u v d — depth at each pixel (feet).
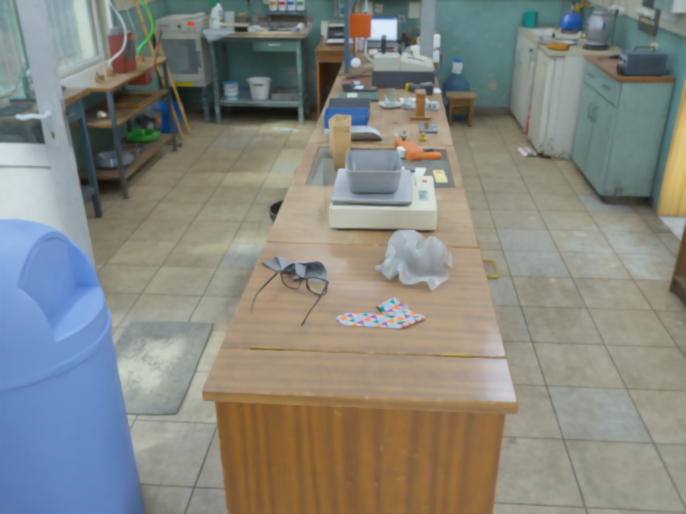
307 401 4.284
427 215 6.439
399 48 12.702
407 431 4.375
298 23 21.967
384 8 21.693
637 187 15.064
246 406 4.380
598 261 12.702
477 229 14.087
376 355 4.646
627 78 14.006
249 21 22.051
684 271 11.417
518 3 21.335
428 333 4.897
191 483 7.628
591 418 8.615
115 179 15.656
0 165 9.999
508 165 17.924
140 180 16.962
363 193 6.594
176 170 17.663
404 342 4.791
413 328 4.960
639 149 14.681
